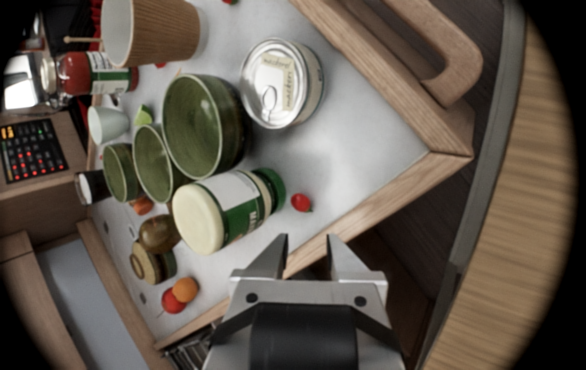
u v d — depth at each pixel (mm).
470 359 353
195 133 362
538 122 247
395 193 220
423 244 1109
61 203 841
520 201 277
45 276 890
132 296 939
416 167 204
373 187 252
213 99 256
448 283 814
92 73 410
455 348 366
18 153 740
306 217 313
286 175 316
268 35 281
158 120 473
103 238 988
